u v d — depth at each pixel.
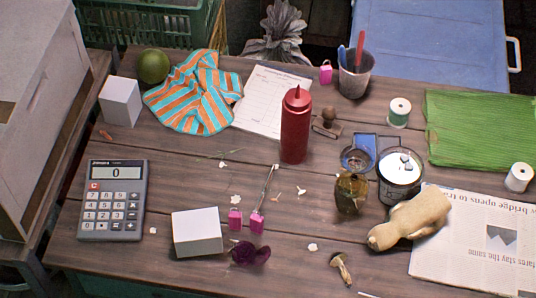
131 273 1.165
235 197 1.257
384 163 1.208
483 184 1.281
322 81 1.420
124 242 1.201
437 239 1.198
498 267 1.164
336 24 2.403
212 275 1.164
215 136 1.345
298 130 1.213
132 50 1.488
